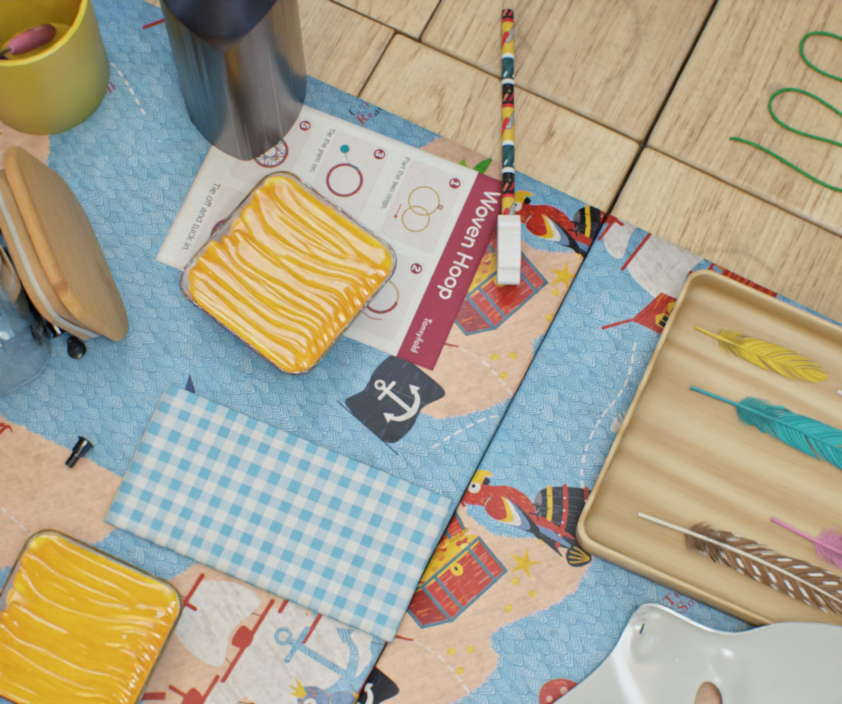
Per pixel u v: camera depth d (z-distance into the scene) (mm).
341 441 1073
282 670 1035
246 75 1022
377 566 1049
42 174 1051
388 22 1151
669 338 1085
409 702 1030
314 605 1043
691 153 1127
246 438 1070
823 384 1080
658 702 1026
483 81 1140
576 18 1153
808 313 1070
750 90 1140
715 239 1111
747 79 1142
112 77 1138
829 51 1148
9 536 1055
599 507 1057
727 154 1127
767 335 1088
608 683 1028
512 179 1103
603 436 1074
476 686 1033
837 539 1049
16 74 1041
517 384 1084
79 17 1038
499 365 1086
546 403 1080
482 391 1082
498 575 1051
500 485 1066
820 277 1105
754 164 1125
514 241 1076
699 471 1065
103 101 1133
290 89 1086
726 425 1072
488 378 1084
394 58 1144
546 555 1054
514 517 1060
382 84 1139
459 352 1088
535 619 1044
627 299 1098
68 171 1120
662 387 1079
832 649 1008
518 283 1080
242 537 1053
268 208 1069
